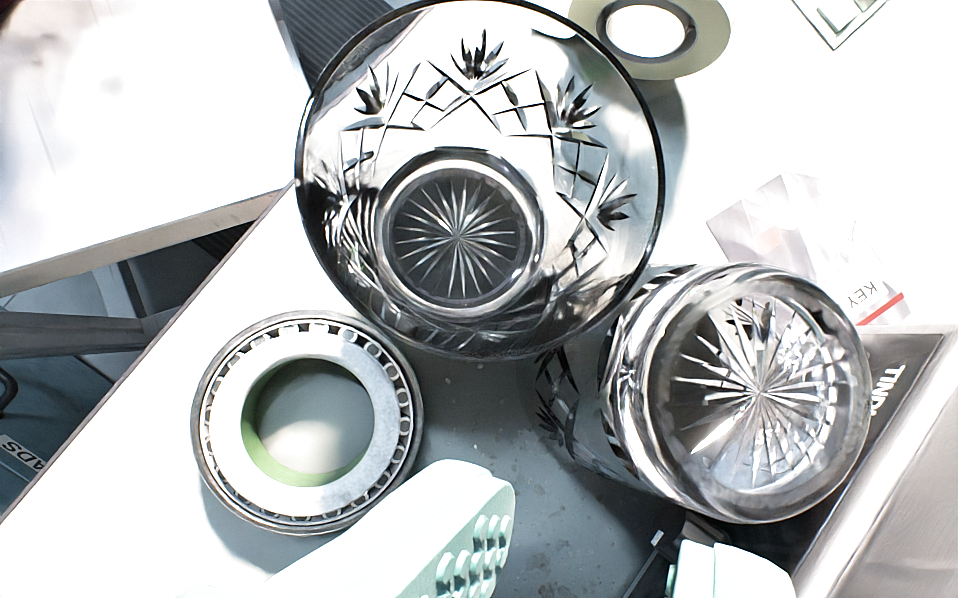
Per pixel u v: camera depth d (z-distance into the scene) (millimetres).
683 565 53
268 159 338
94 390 754
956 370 138
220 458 161
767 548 146
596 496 198
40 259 317
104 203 323
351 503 170
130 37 330
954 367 138
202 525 178
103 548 173
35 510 171
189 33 335
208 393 165
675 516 159
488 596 65
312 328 171
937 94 228
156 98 331
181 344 180
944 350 142
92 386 761
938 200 226
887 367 152
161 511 176
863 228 220
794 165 216
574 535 196
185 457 178
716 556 54
